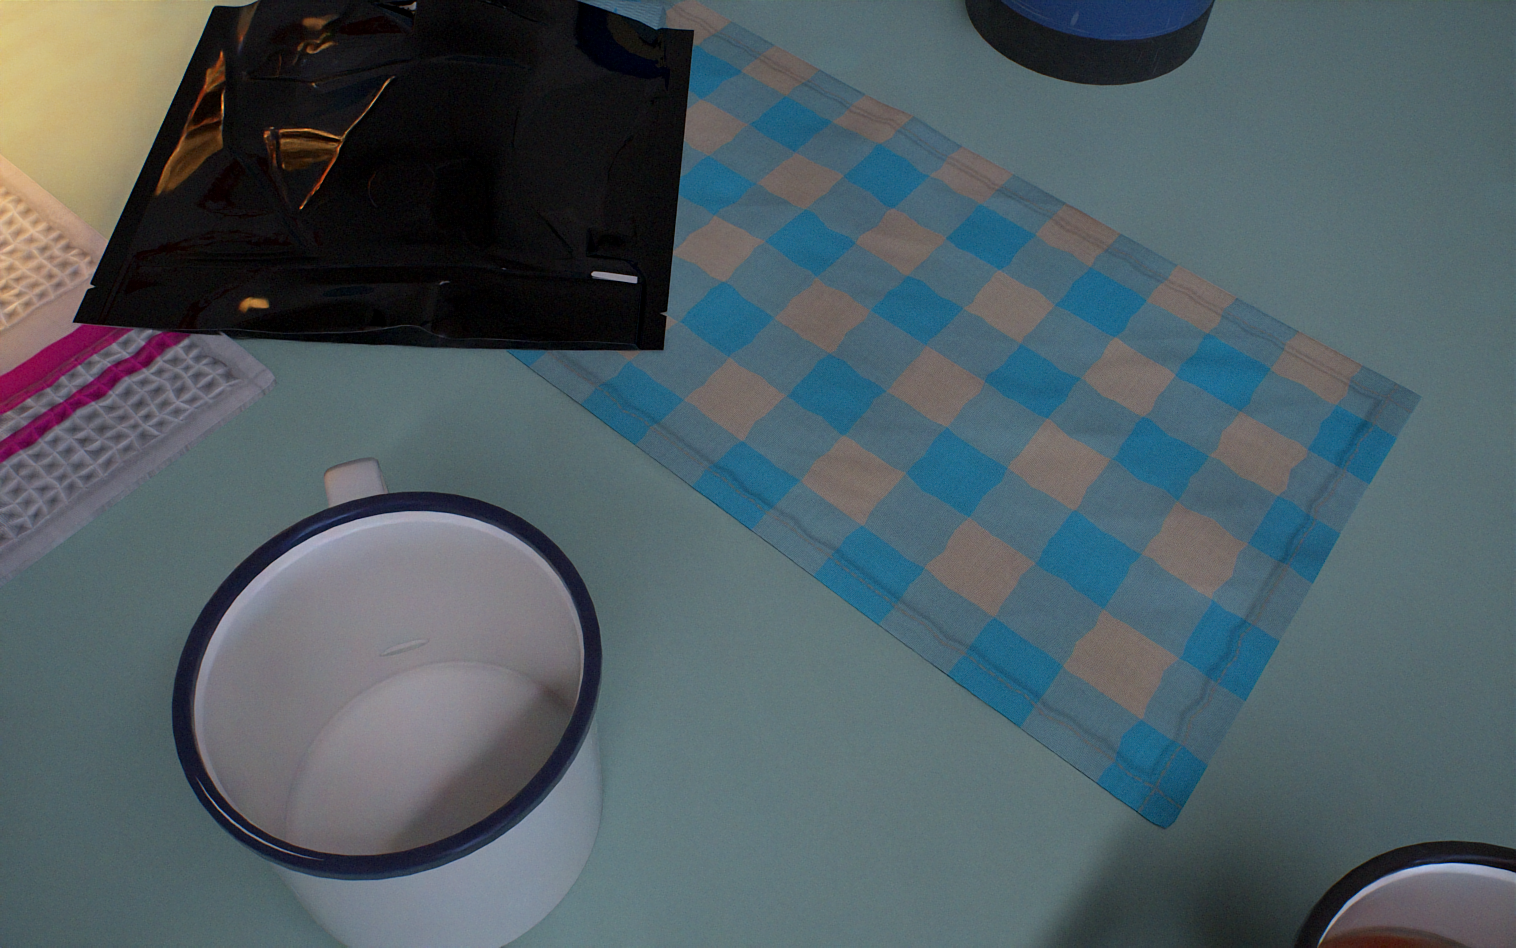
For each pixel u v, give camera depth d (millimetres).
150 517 405
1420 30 574
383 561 332
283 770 346
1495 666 392
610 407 435
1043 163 515
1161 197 506
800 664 384
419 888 286
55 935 332
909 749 370
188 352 440
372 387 438
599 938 337
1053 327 464
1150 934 343
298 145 490
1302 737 377
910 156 512
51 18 544
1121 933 342
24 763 358
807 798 361
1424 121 538
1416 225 502
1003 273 478
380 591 341
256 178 484
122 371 434
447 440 426
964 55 552
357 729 364
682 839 353
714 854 351
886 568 403
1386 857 275
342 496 331
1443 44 569
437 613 355
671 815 356
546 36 523
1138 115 533
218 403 428
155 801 353
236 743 312
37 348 438
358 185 474
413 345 445
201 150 494
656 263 472
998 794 363
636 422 432
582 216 479
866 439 432
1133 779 366
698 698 377
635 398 438
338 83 509
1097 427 437
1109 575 404
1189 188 509
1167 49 537
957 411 440
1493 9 585
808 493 418
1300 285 481
